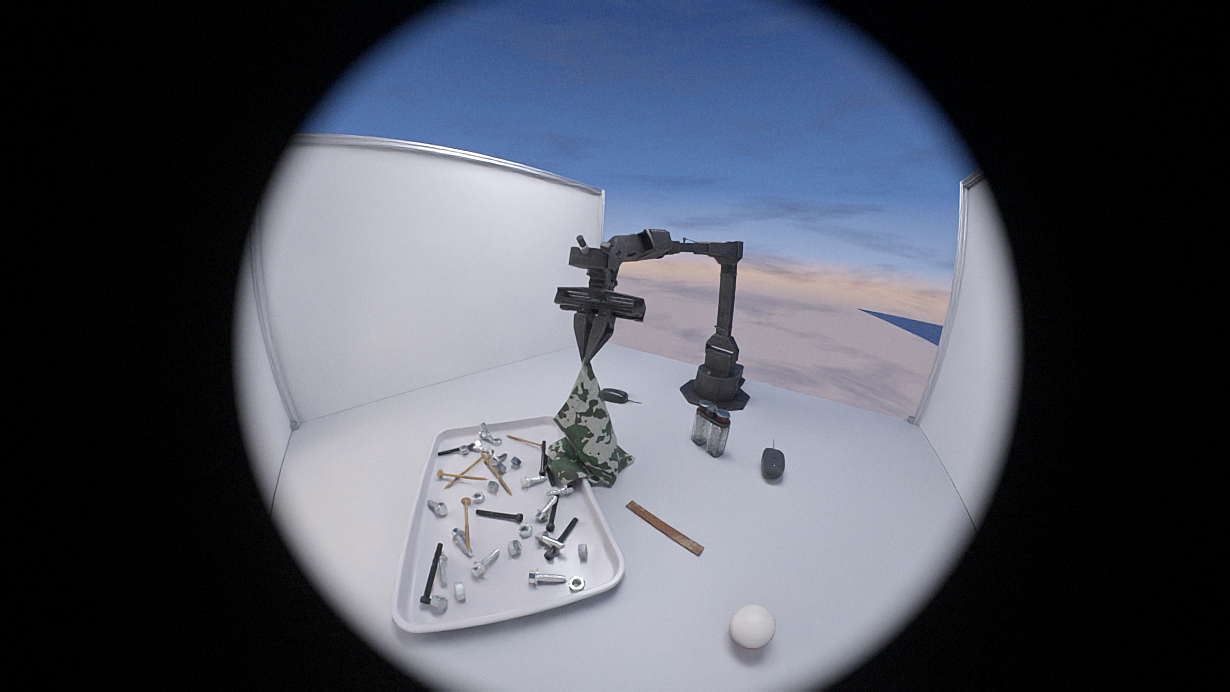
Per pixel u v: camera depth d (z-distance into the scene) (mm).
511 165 743
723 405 688
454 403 632
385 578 191
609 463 416
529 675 141
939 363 482
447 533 281
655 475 445
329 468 319
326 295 436
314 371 433
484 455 439
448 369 759
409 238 581
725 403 699
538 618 201
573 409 410
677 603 227
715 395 703
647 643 183
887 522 281
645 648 178
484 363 863
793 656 148
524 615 188
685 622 204
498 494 370
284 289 346
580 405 405
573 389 415
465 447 444
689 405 705
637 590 244
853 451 474
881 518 292
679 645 180
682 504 380
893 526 270
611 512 362
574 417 411
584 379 401
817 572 238
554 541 286
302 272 375
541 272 978
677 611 217
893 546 238
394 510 291
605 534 304
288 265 343
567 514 351
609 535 297
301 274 374
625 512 363
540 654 163
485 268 794
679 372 942
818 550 269
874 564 223
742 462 475
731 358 692
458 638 158
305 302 395
